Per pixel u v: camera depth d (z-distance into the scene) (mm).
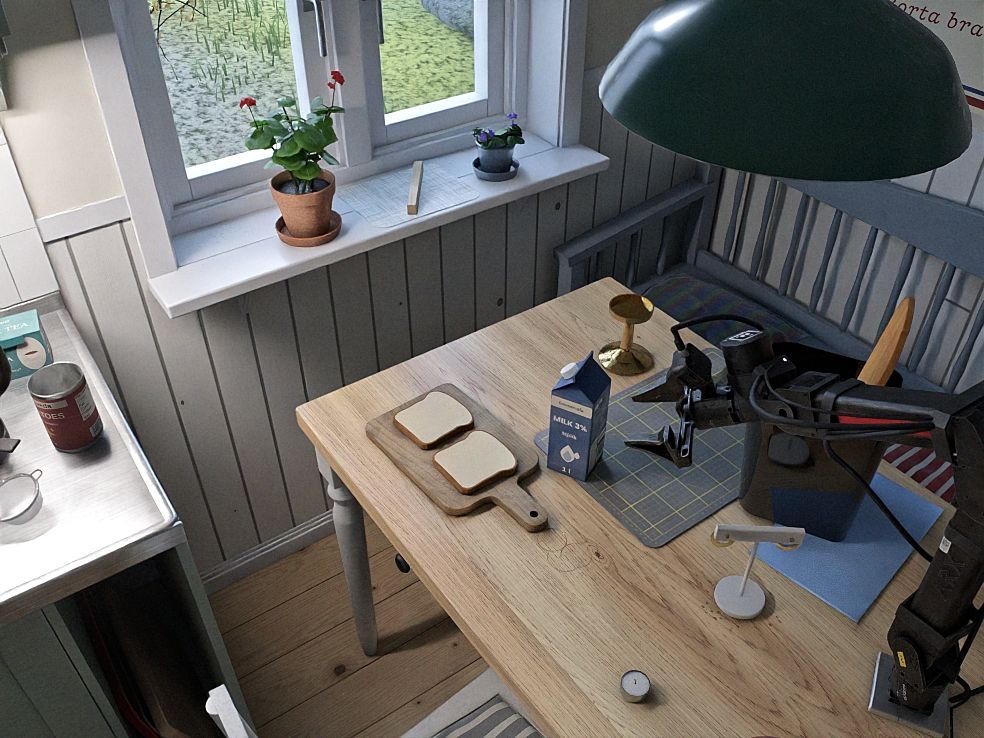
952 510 1311
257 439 1930
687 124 758
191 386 1748
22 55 1248
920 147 732
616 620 1159
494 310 2178
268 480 2018
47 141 1335
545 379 1565
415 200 1742
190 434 1810
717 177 2286
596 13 1865
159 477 1820
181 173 1655
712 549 1255
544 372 1581
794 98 717
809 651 1118
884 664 1088
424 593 2091
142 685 1469
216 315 1695
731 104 736
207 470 1890
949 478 1712
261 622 2022
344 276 1836
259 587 2102
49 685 1161
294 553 2187
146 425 1731
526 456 1383
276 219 1731
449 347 1640
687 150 760
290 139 1524
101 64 1312
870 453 1127
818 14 743
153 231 1510
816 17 741
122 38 1431
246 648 1966
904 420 889
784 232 2211
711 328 2020
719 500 1327
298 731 1807
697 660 1109
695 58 759
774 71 724
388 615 2041
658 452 1143
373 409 1499
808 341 2156
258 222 1721
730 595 1178
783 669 1097
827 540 1261
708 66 749
